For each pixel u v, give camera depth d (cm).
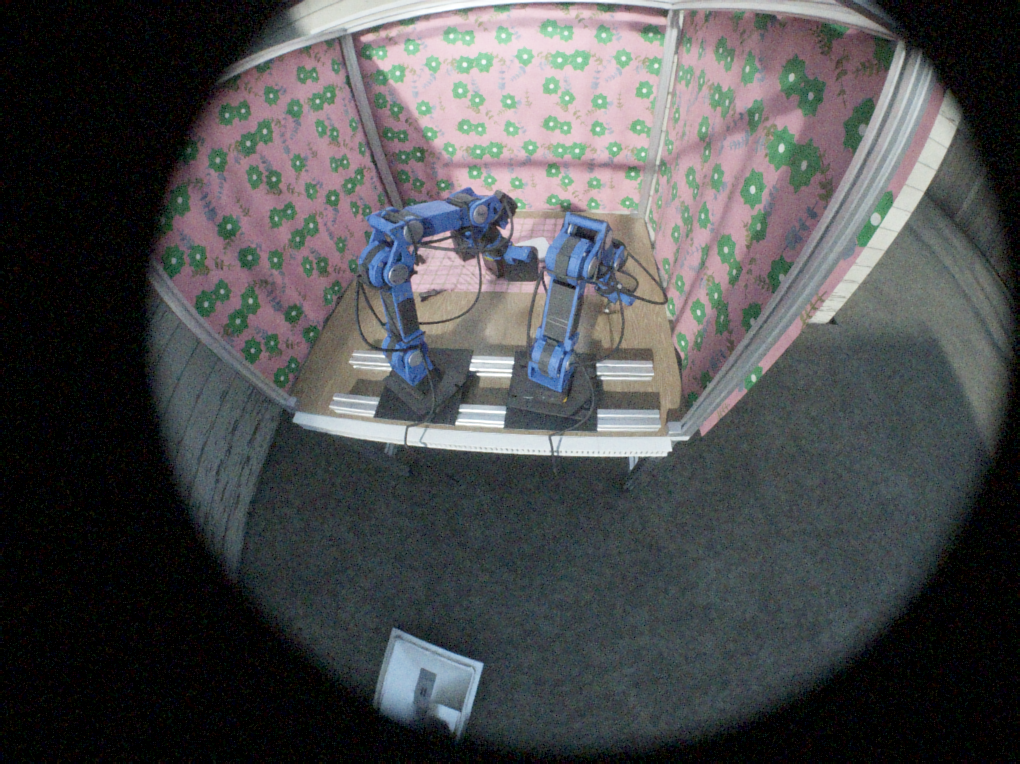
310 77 62.5
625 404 73.9
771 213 42.3
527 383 70.7
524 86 89.7
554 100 94.6
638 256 109.7
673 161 91.5
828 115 27.7
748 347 41.7
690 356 74.9
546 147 107.4
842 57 23.0
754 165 44.5
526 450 68.2
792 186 36.6
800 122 33.1
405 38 73.9
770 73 37.6
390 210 47.2
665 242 98.2
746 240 49.8
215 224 45.2
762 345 39.6
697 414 58.9
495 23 74.1
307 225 75.9
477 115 97.5
